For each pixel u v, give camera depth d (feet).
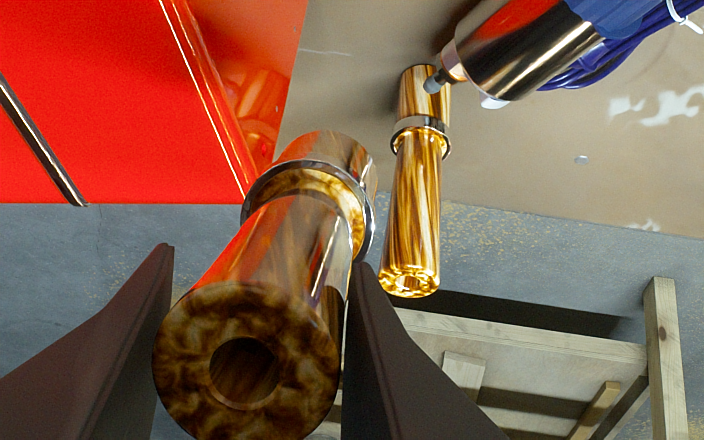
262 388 0.522
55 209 7.034
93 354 0.447
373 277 0.563
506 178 1.973
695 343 7.592
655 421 6.431
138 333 0.475
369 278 0.561
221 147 1.225
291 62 1.456
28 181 1.342
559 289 7.174
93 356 0.445
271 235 0.582
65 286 7.936
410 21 1.657
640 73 1.698
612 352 6.770
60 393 0.415
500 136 1.871
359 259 0.768
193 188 1.305
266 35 1.335
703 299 7.075
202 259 7.371
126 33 1.077
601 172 1.926
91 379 0.428
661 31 1.616
